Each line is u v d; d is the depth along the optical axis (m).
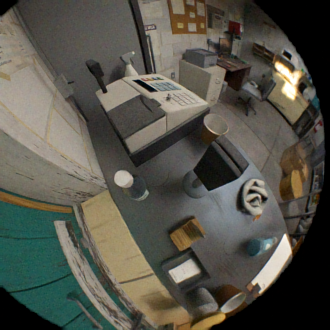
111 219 0.368
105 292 0.155
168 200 0.360
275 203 0.195
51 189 0.247
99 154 0.518
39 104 0.212
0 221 0.084
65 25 0.249
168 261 0.238
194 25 0.820
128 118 0.310
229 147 0.157
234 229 0.237
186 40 1.050
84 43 0.389
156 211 0.352
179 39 1.020
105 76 0.617
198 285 0.150
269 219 0.180
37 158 0.160
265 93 0.822
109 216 0.375
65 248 0.199
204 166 0.224
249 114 1.369
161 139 0.366
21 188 0.178
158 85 0.411
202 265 0.206
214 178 0.203
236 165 0.145
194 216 0.311
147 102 0.326
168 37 0.965
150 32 0.855
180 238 0.263
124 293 0.191
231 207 0.281
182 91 0.395
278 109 1.112
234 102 1.571
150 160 0.447
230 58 1.233
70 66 0.455
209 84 1.157
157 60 1.225
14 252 0.069
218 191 0.325
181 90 0.400
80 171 0.292
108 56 0.518
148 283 0.216
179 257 0.230
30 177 0.177
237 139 1.251
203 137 0.392
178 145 0.449
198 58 1.041
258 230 0.187
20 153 0.129
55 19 0.189
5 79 0.087
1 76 0.073
